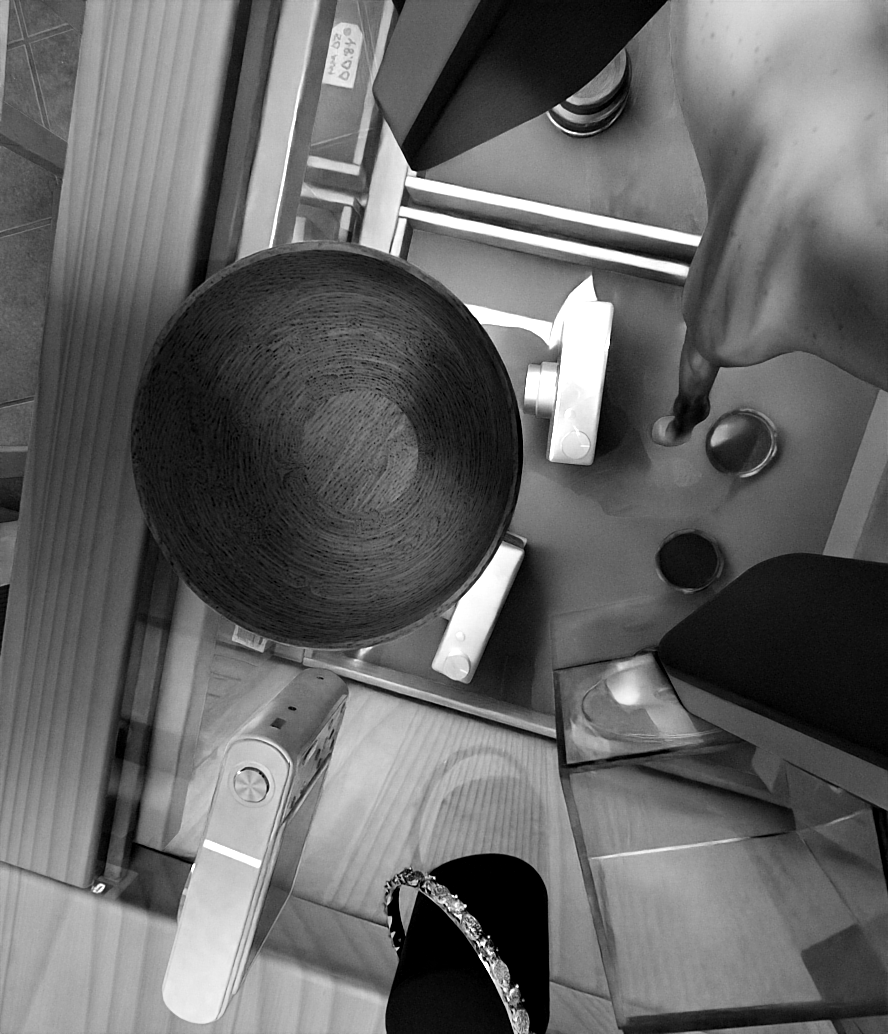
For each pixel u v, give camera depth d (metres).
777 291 0.115
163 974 0.288
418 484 0.233
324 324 0.217
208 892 0.206
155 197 0.241
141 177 0.241
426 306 0.196
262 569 0.224
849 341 0.107
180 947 0.211
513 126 0.063
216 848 0.204
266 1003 0.282
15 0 1.162
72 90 1.167
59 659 0.273
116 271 0.247
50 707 0.277
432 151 0.057
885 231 0.094
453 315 0.187
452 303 0.180
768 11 0.107
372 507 0.238
